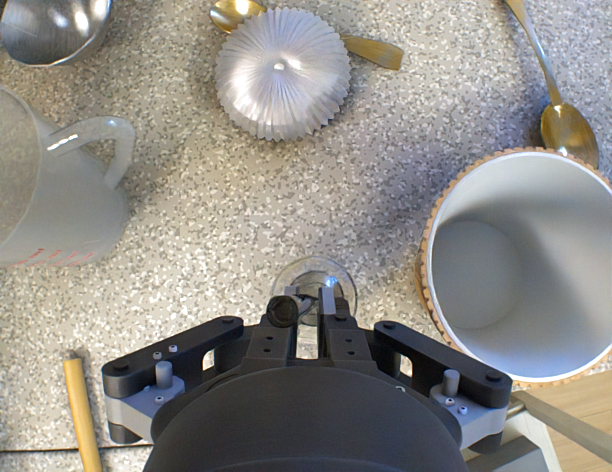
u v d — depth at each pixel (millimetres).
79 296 313
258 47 288
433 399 145
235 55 291
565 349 211
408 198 313
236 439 74
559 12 326
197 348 159
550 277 266
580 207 221
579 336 213
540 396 1150
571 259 245
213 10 325
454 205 246
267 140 305
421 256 198
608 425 1130
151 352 151
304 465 66
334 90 292
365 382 93
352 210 313
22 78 338
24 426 303
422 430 85
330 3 334
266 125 292
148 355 149
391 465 69
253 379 93
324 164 318
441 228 303
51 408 304
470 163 314
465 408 137
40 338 311
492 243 303
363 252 309
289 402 83
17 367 309
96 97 332
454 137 317
